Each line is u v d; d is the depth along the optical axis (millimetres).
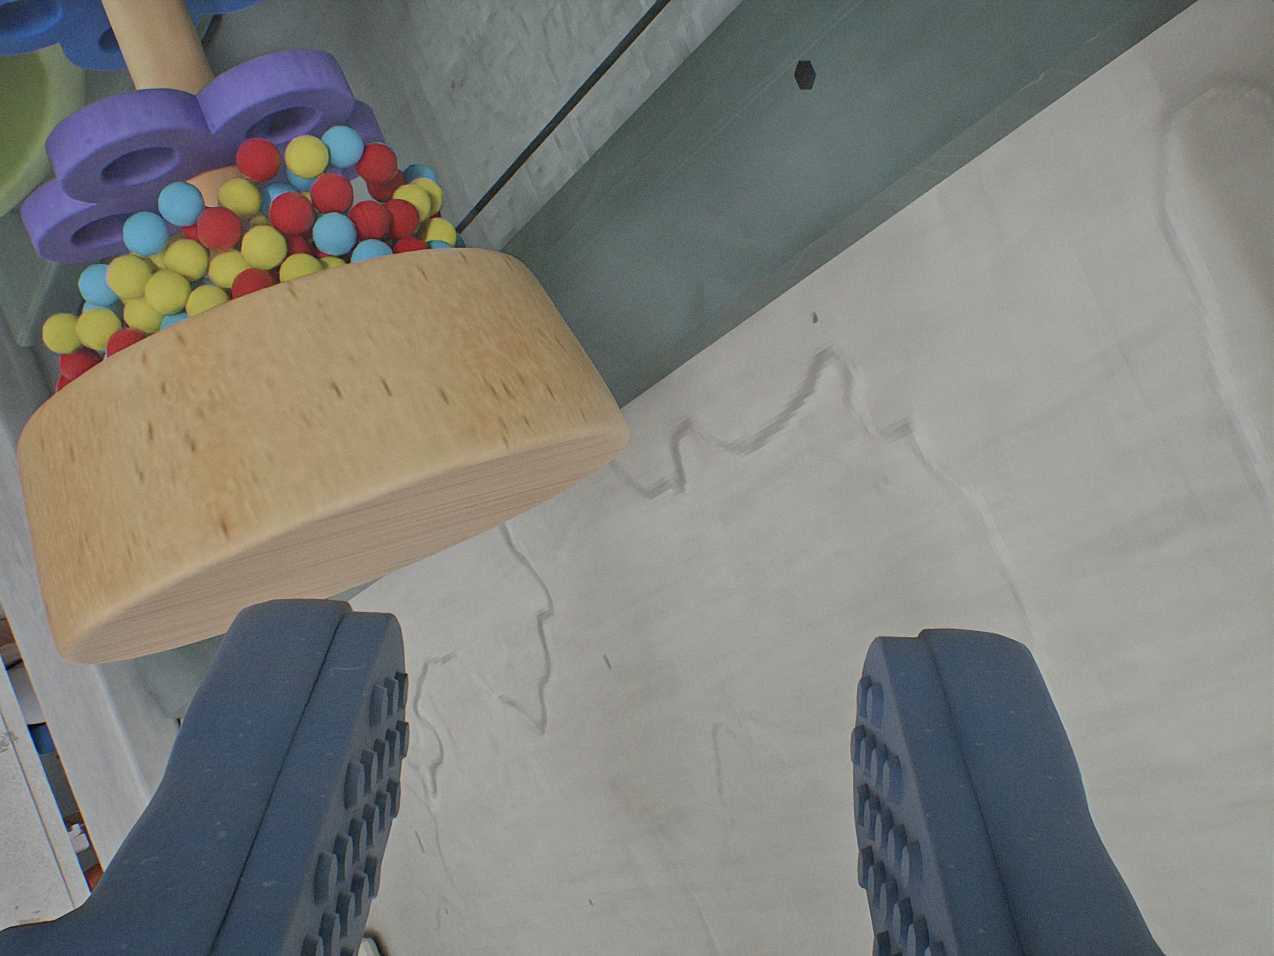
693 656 251
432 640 330
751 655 238
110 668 495
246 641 99
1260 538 161
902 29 170
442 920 369
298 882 78
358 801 90
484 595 305
